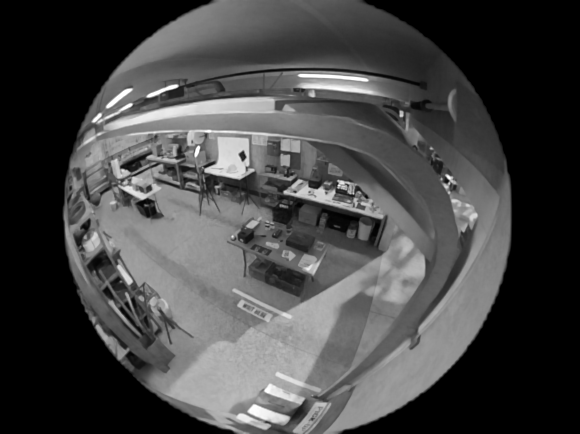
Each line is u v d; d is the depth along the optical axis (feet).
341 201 11.844
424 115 4.232
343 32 2.517
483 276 0.820
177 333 7.004
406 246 12.128
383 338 1.933
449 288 1.303
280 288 9.511
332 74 9.189
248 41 3.375
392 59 3.686
